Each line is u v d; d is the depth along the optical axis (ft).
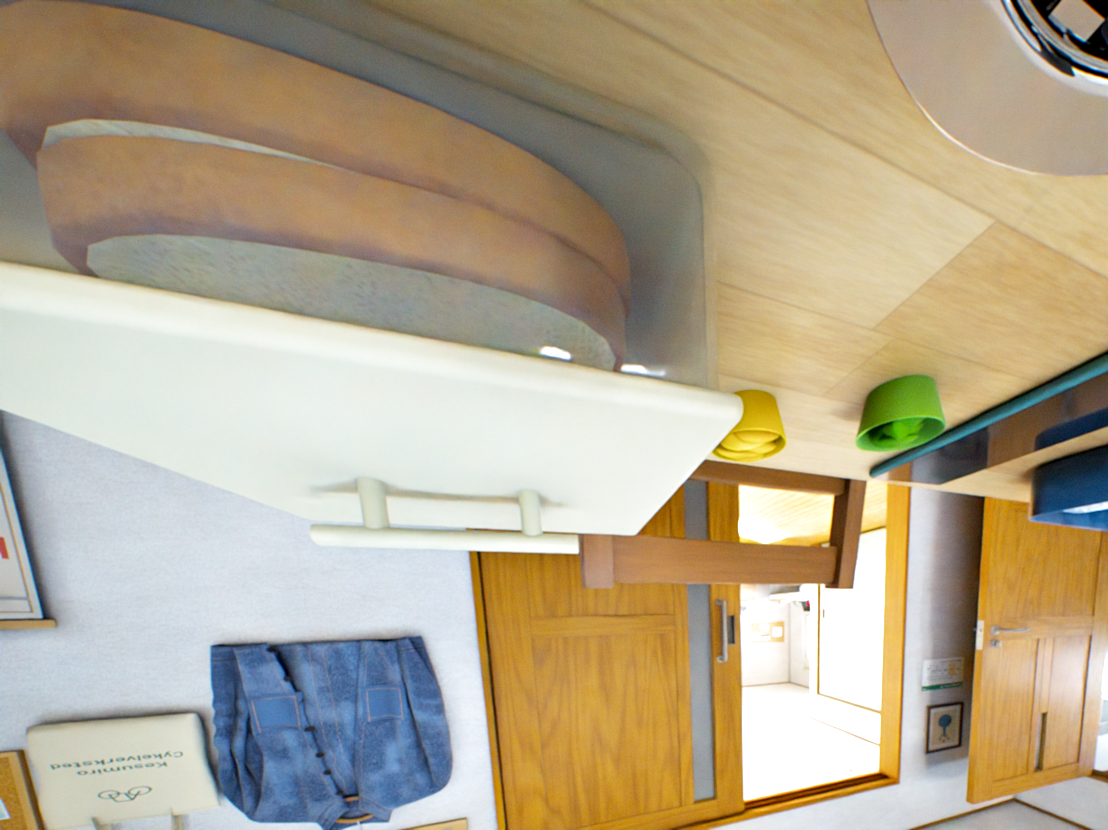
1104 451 0.826
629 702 4.648
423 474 0.401
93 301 0.183
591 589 4.346
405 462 0.369
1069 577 5.687
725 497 4.789
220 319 0.197
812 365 0.541
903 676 6.108
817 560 1.917
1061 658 5.839
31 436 2.771
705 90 0.252
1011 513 5.121
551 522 0.626
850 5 0.218
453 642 3.858
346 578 3.500
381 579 3.593
